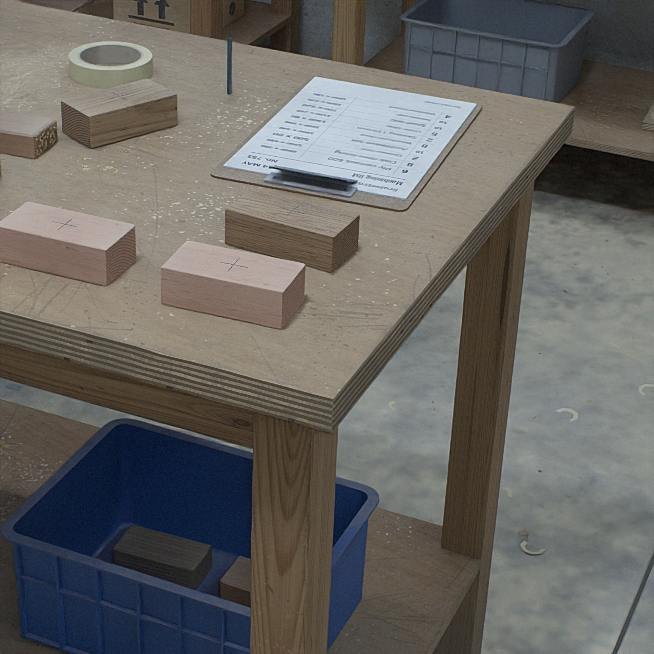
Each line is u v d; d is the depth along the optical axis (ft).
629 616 7.953
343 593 6.547
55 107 6.105
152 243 5.127
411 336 10.319
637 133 11.618
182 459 6.954
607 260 11.386
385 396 9.665
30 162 5.646
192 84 6.373
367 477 8.910
